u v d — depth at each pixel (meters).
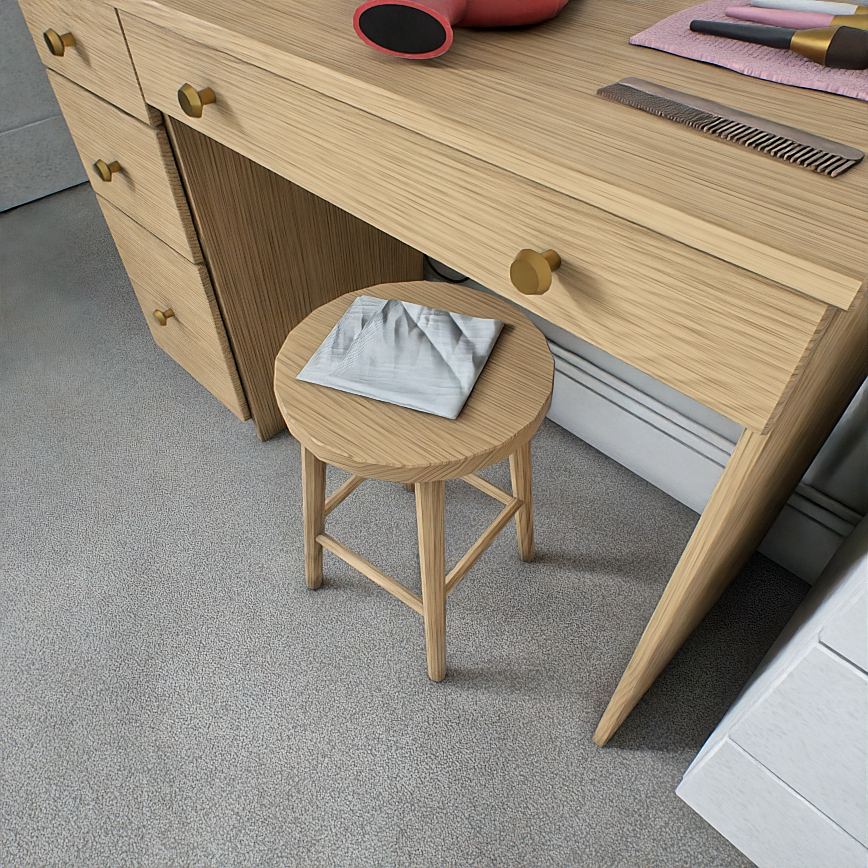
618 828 0.812
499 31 0.566
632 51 0.528
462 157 0.468
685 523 1.129
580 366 1.177
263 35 0.561
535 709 0.913
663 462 1.140
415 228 0.549
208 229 0.942
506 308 0.808
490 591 1.040
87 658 0.967
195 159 0.874
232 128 0.681
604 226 0.412
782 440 0.484
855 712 0.476
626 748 0.877
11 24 1.695
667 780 0.850
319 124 0.570
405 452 0.644
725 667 0.953
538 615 1.011
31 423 1.303
